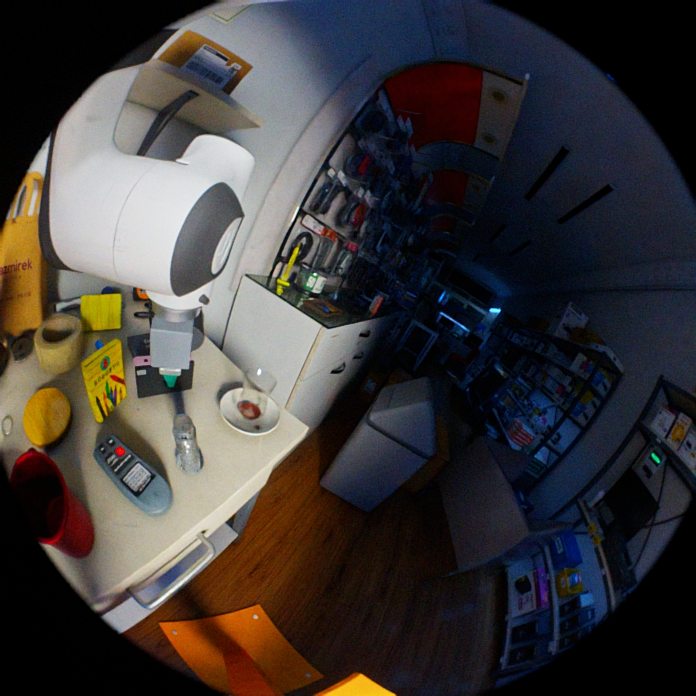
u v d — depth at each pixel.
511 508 0.655
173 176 0.075
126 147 0.161
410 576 0.780
